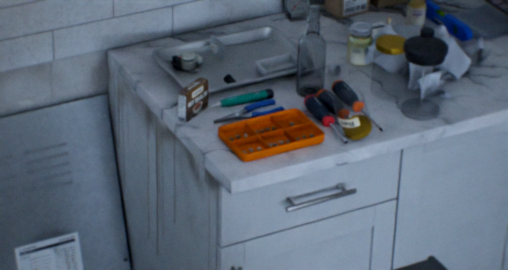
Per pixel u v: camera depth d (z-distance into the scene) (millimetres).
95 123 3633
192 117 3314
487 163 3518
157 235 3563
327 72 3516
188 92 3271
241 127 3276
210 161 3174
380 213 3415
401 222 3461
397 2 3833
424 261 2406
